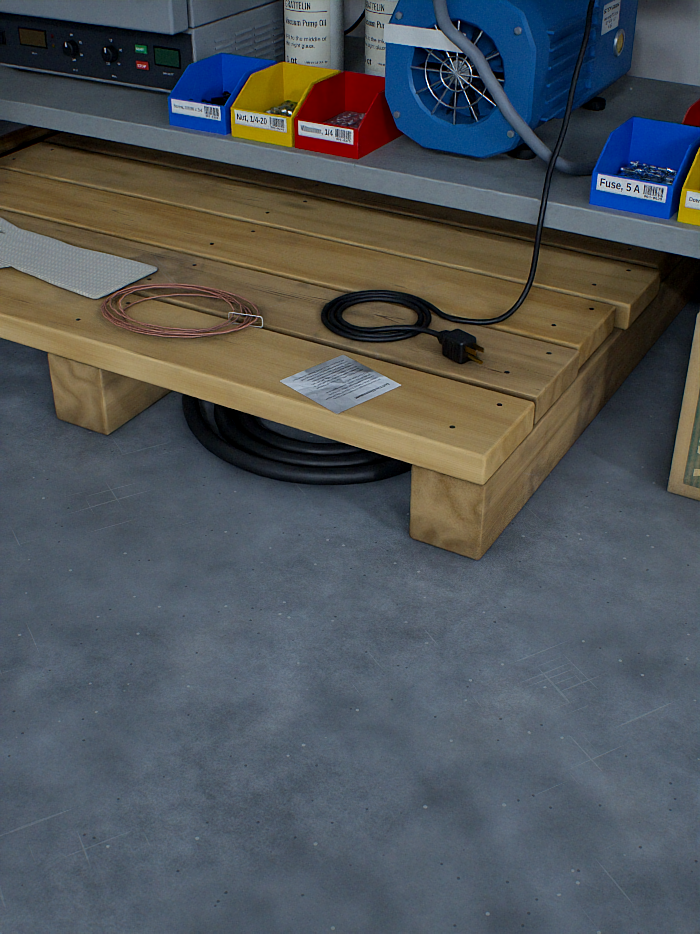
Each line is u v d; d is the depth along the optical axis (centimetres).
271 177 195.9
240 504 141.1
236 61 176.9
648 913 93.2
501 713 112.0
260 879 96.1
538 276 162.3
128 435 154.3
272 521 138.2
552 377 138.2
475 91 156.0
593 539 135.2
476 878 96.2
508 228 177.0
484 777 105.3
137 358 143.4
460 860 97.7
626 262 167.7
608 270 164.1
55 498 142.1
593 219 143.7
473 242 172.4
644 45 206.2
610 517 138.8
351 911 93.5
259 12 186.7
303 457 145.9
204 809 102.3
